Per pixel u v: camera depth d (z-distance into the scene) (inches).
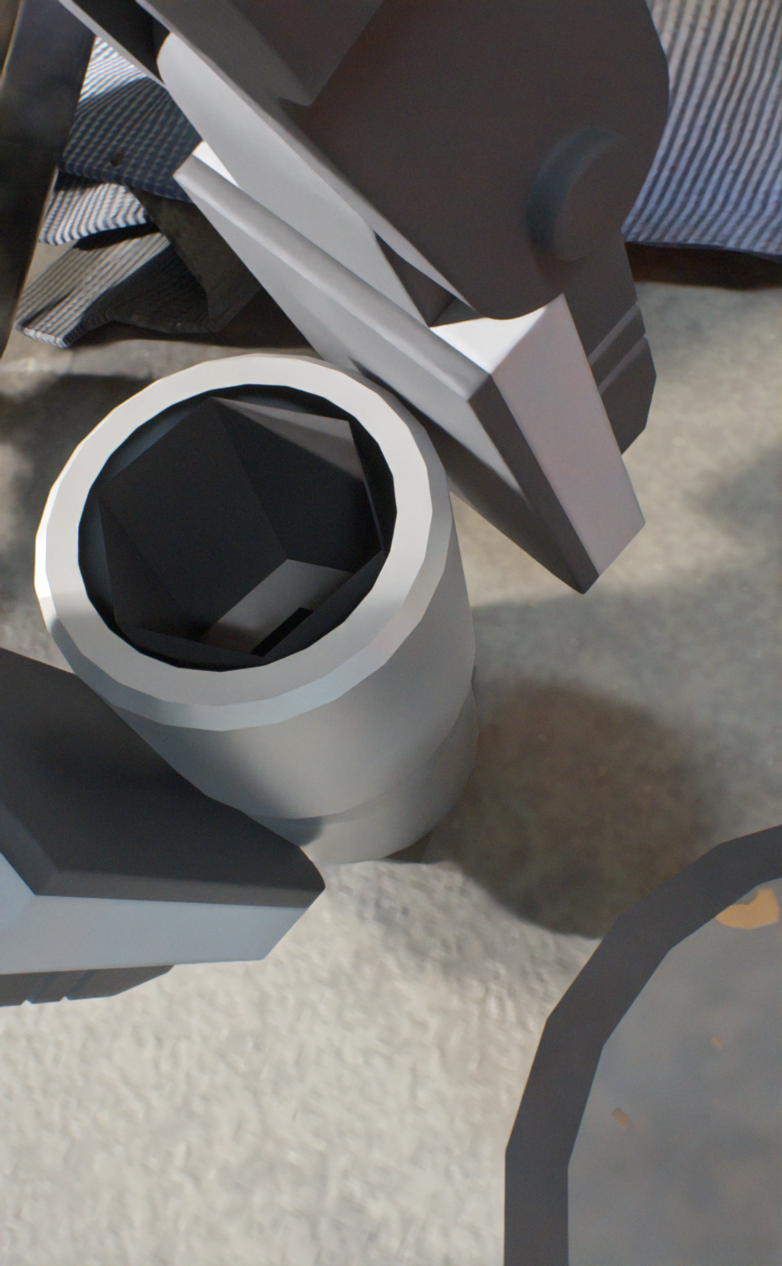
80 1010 3.68
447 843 3.75
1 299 4.23
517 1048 3.47
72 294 4.73
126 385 4.67
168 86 2.09
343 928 3.68
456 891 3.68
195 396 2.91
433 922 3.65
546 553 3.20
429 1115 3.43
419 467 2.57
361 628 2.43
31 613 4.30
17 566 4.39
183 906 2.67
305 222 2.19
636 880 3.62
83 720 3.03
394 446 2.60
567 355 2.28
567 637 3.98
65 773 2.60
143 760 3.12
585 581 3.25
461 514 4.23
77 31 3.86
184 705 2.42
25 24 3.70
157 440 2.69
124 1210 3.43
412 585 2.46
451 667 2.86
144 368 4.69
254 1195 3.40
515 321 2.12
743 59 3.64
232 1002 3.63
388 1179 3.37
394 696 2.60
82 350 4.77
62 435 4.61
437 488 2.56
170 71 2.04
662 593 4.00
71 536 2.62
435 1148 3.39
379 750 2.79
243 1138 3.47
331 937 3.67
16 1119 3.58
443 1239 3.29
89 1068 3.61
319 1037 3.56
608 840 3.68
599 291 2.56
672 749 3.77
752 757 3.73
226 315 4.02
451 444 2.76
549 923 3.60
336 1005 3.59
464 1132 3.39
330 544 3.29
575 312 2.54
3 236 4.08
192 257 3.98
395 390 2.69
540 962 3.56
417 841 3.75
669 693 3.85
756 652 3.87
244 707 2.40
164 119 4.07
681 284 4.52
